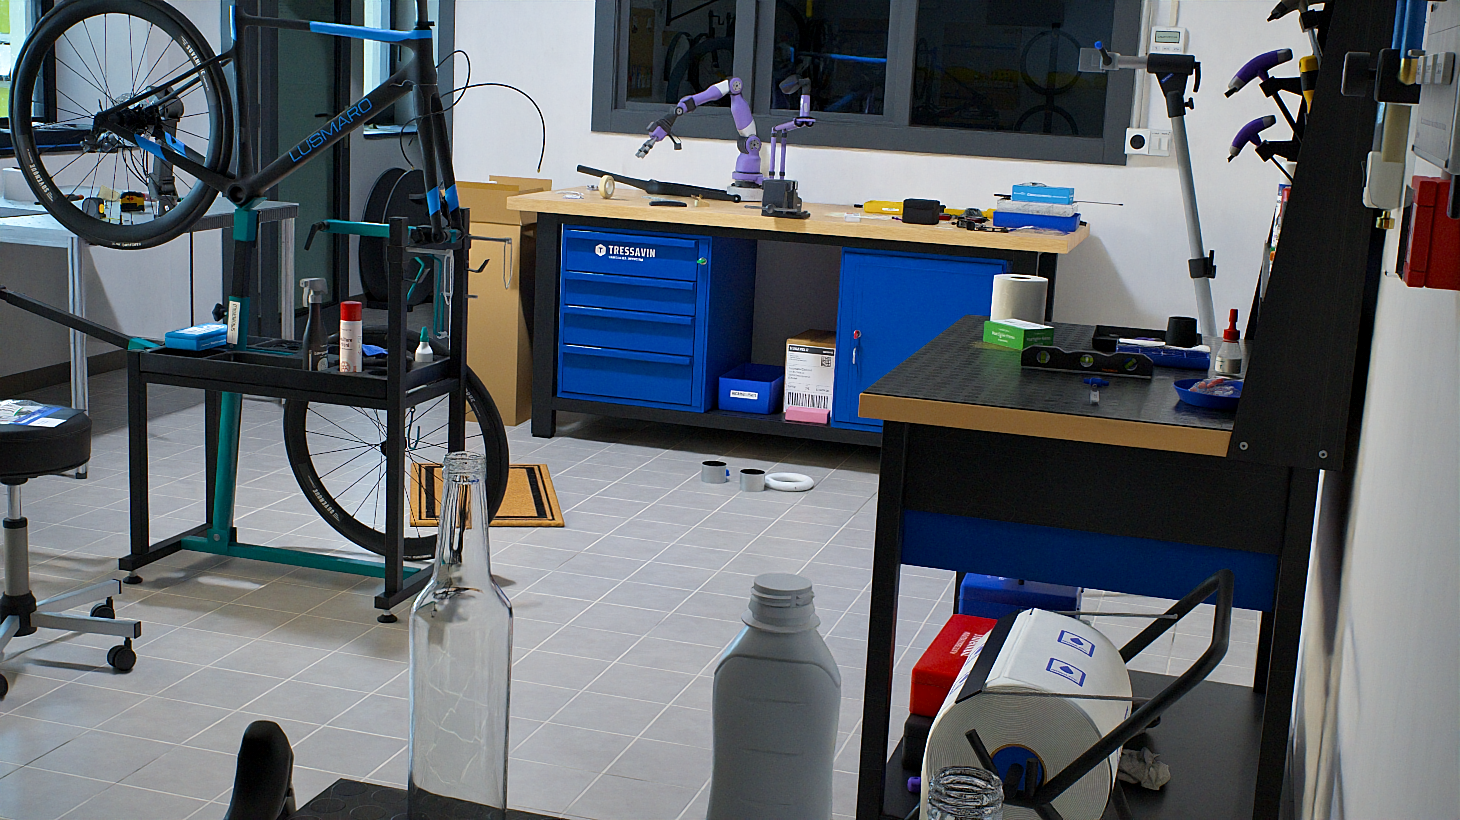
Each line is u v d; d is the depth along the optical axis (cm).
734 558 509.9
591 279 632.9
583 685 402.4
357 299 933.8
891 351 608.2
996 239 587.1
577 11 697.5
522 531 526.9
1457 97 105.8
